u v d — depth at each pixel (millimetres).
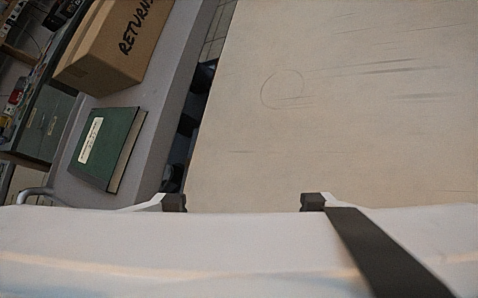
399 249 51
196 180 419
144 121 488
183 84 460
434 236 70
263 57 427
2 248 64
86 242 72
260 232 80
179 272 61
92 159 518
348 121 310
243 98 421
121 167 468
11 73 1813
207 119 451
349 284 57
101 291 54
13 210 89
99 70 514
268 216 91
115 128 500
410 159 255
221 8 1973
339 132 312
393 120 278
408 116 269
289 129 354
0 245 65
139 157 458
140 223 86
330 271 60
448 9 271
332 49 356
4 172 1356
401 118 273
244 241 75
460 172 221
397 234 73
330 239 74
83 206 526
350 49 339
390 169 265
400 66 291
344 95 324
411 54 286
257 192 350
